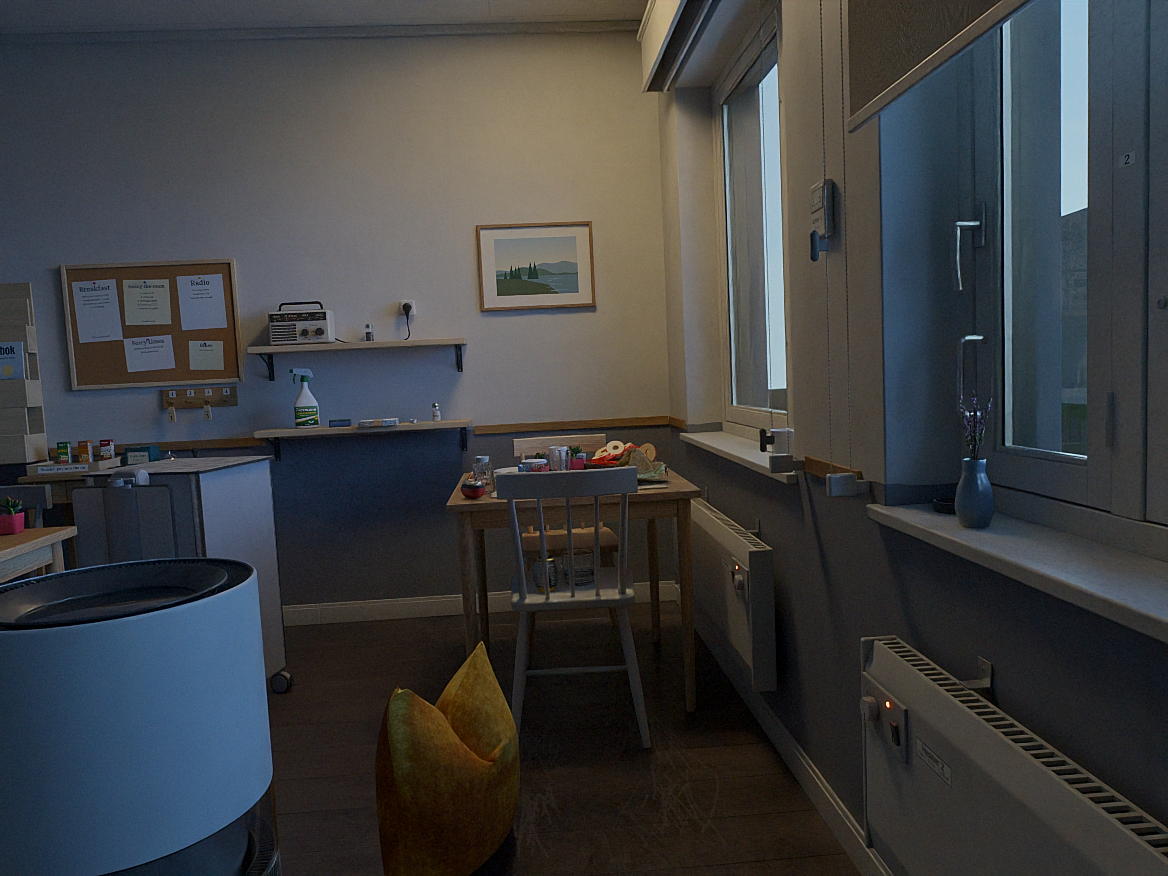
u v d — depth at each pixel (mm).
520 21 3714
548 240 3835
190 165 3711
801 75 1952
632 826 2054
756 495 2532
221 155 3717
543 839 2015
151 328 3744
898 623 1589
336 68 3721
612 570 2790
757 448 2796
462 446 3889
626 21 3756
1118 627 990
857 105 1550
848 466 1795
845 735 1898
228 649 684
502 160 3802
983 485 1362
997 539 1286
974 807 1157
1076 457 1297
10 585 751
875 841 1526
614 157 3836
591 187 3839
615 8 3628
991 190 1478
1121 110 1145
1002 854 1092
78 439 3773
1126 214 1147
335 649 3521
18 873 611
